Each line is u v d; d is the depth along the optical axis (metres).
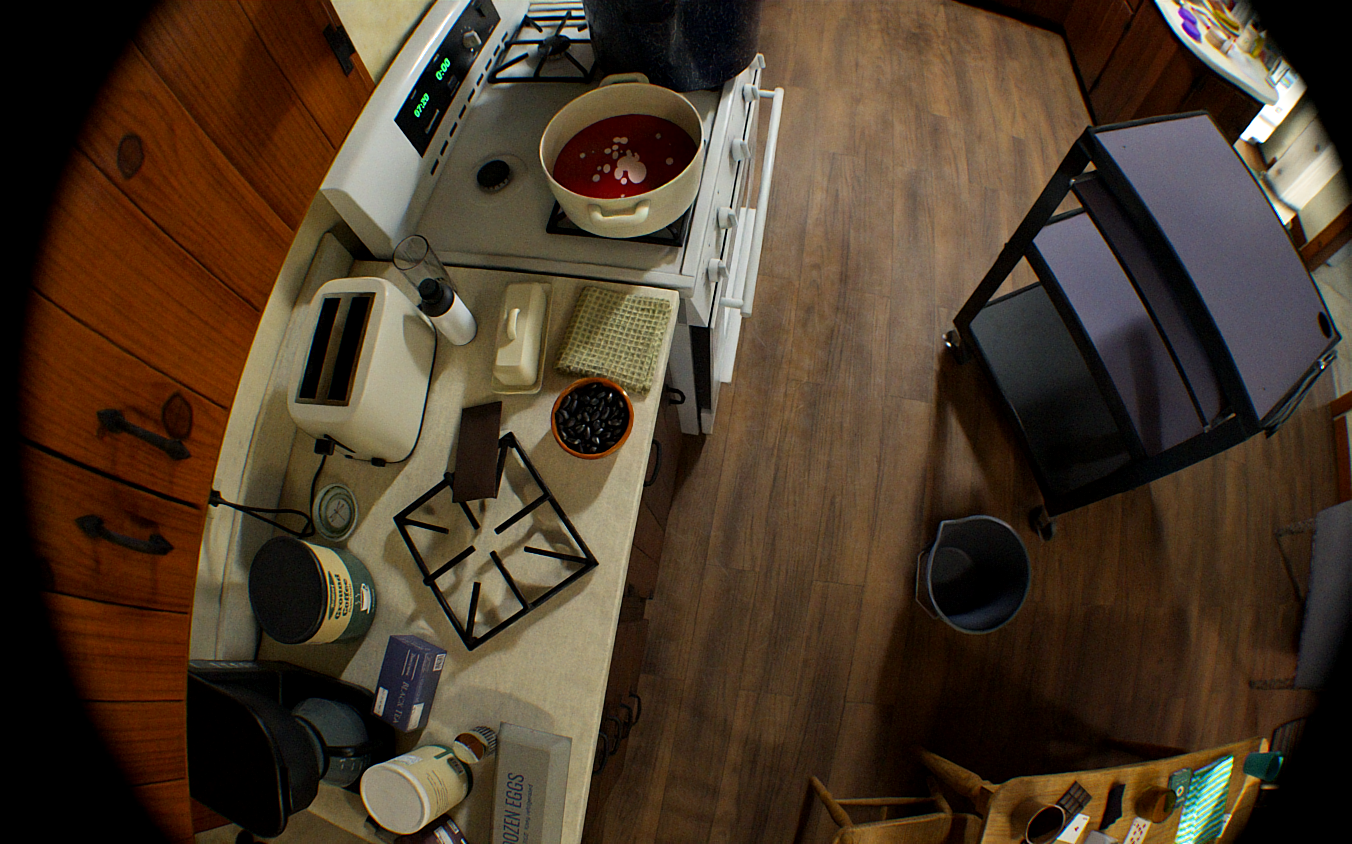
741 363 1.943
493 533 0.894
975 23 2.474
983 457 1.839
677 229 1.046
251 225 0.437
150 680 0.327
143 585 0.336
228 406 0.451
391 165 0.928
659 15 0.898
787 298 2.006
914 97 2.285
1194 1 1.424
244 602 0.806
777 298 2.006
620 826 1.535
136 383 0.326
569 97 1.153
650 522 1.323
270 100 0.408
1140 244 0.975
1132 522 1.754
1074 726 1.563
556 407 0.903
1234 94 1.367
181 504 0.393
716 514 1.810
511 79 1.154
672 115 1.005
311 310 0.807
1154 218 0.886
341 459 0.931
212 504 0.715
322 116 0.492
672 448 1.541
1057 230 1.318
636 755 1.605
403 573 0.876
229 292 0.428
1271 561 1.660
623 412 0.906
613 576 0.874
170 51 0.261
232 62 0.338
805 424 1.883
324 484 0.919
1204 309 0.833
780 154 2.184
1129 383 1.199
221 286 0.415
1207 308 0.831
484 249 1.047
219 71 0.328
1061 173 1.080
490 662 0.837
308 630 0.691
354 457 0.902
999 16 2.508
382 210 0.933
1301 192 1.403
